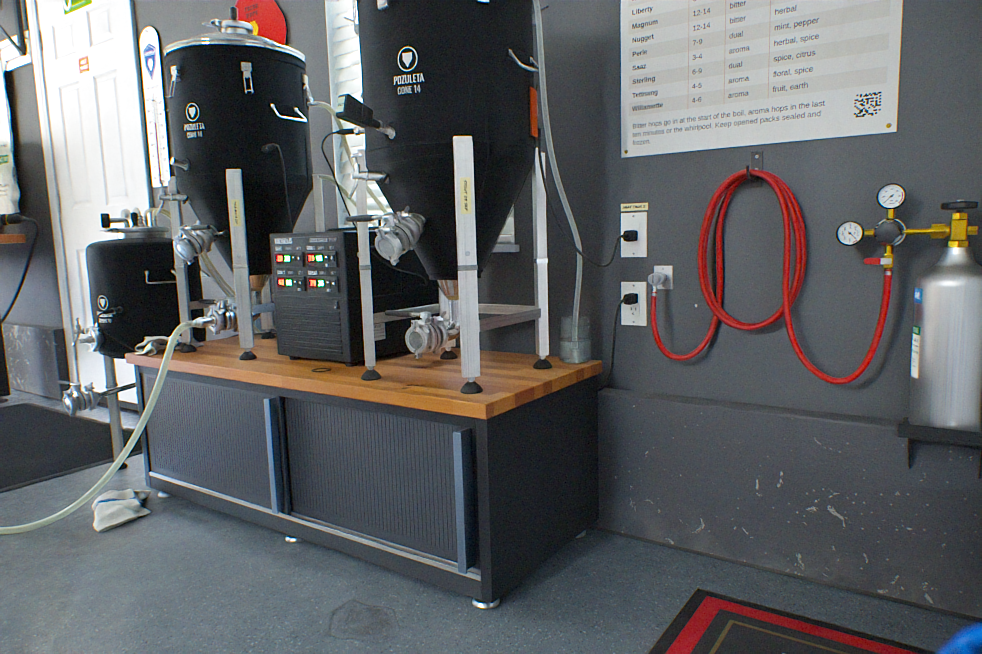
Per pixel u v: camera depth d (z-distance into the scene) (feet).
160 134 9.679
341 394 5.351
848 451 4.961
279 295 6.363
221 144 6.376
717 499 5.561
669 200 5.704
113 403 8.200
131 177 10.317
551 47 6.133
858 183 4.909
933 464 4.669
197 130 6.395
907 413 4.920
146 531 6.483
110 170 10.639
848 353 5.087
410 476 5.232
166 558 5.913
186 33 9.107
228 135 6.370
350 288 5.886
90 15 10.446
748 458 5.376
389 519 5.423
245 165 6.439
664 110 5.616
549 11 6.099
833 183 4.999
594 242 6.139
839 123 4.918
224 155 6.395
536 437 5.205
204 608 5.086
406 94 4.745
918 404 4.524
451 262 5.244
